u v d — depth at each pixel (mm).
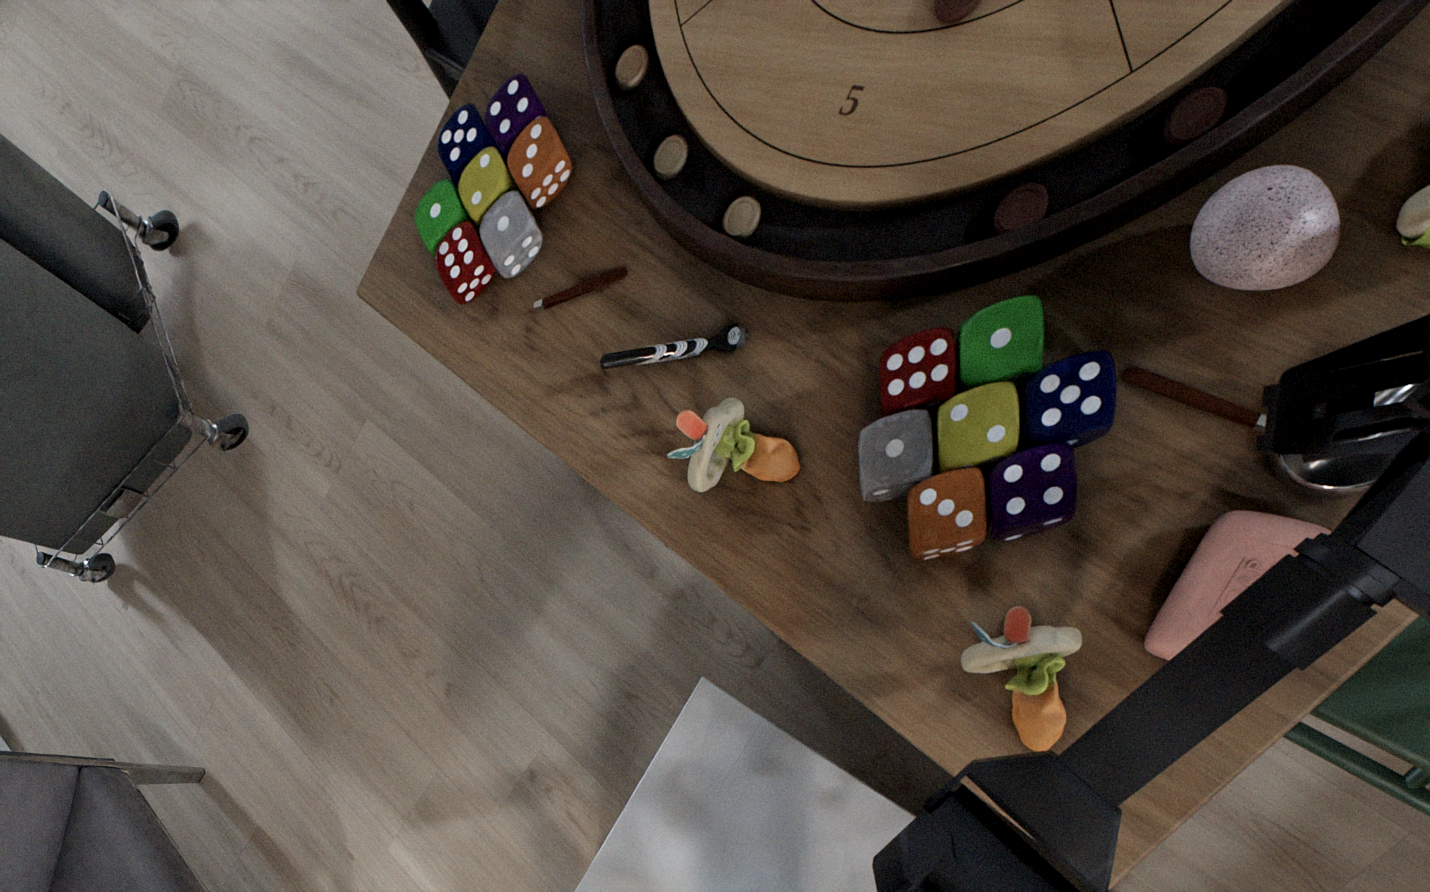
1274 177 666
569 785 1738
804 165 849
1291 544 684
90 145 2411
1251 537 695
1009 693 797
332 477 2017
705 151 911
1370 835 1162
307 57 2010
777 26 858
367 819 2000
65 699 2549
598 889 1125
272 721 2139
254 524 2146
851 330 853
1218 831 1235
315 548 2050
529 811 1786
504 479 1787
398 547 1929
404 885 1954
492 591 1812
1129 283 747
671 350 929
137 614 2377
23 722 2657
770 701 1532
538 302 1012
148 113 2288
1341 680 691
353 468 1985
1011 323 751
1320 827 1185
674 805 1069
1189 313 728
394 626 1943
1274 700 709
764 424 897
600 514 1683
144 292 2130
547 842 1767
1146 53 721
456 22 1351
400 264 1120
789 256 873
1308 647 545
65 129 2463
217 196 2171
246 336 2138
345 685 2019
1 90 2610
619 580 1668
